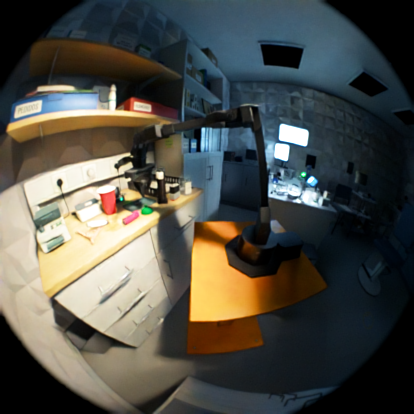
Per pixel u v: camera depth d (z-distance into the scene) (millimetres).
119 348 389
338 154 1552
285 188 1413
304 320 575
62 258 213
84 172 483
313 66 758
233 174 2427
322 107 1391
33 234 261
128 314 384
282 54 798
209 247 454
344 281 745
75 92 194
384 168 867
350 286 642
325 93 1233
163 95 750
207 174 1249
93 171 514
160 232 538
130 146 773
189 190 691
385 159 789
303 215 1033
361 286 541
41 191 281
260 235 340
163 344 520
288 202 1064
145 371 281
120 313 314
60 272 172
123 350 386
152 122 643
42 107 114
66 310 330
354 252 1069
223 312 235
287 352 369
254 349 473
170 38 580
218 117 260
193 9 312
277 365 294
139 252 439
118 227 400
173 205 585
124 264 376
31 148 199
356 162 1354
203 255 417
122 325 343
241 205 2536
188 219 743
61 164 393
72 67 174
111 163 620
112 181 692
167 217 565
